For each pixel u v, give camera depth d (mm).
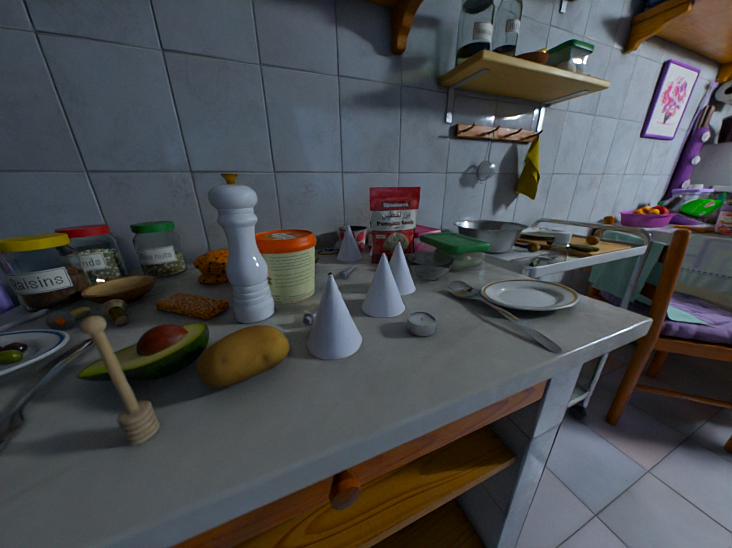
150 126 547
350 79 667
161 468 170
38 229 530
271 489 169
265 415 209
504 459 471
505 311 349
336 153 713
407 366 264
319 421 203
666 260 780
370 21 642
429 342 303
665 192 1513
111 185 553
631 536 678
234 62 566
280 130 643
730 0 846
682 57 1170
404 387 236
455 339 309
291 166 679
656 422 1001
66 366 272
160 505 150
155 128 551
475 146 885
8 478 165
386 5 637
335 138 700
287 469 170
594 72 989
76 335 330
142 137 547
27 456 179
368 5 630
